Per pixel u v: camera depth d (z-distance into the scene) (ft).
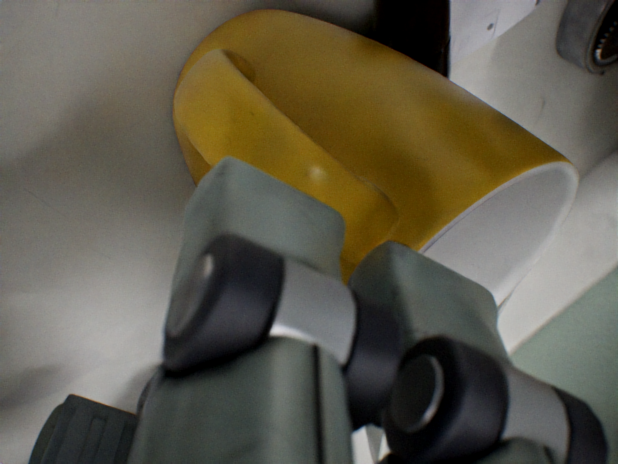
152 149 0.727
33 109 0.604
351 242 0.427
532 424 0.227
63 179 0.678
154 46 0.638
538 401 0.233
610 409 1.564
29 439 0.966
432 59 0.782
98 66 0.615
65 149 0.655
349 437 0.181
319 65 0.563
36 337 0.821
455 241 0.719
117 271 0.831
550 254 1.713
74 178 0.686
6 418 0.897
